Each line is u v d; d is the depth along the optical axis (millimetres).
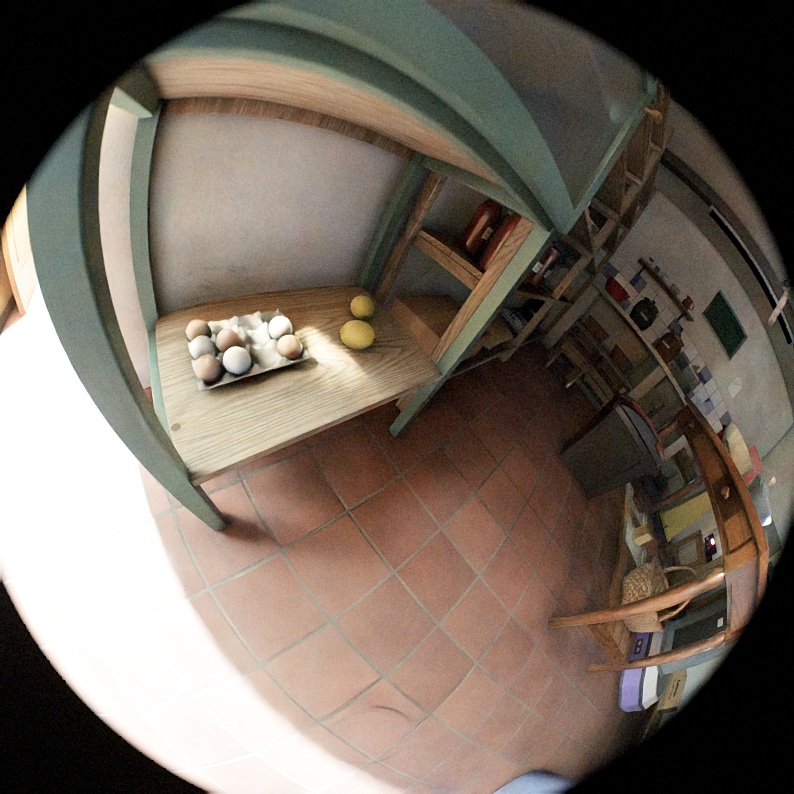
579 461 1085
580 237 775
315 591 466
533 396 1414
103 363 88
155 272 319
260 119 214
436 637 475
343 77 56
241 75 70
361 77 56
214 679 234
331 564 519
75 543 219
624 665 298
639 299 1566
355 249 628
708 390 1141
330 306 593
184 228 301
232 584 398
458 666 429
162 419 296
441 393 1049
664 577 418
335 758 173
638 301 1582
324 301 597
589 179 207
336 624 432
